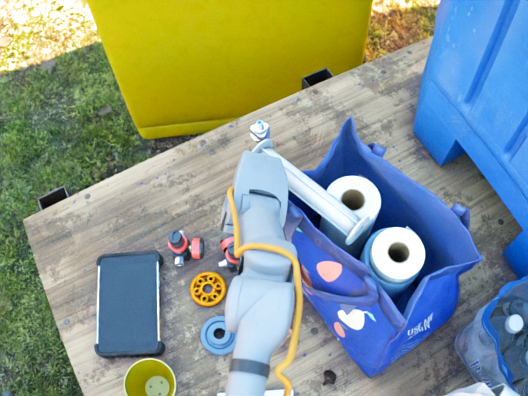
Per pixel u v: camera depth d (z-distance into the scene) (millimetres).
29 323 1618
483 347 866
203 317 1028
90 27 2238
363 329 811
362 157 961
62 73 2119
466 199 1119
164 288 1061
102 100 2020
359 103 1255
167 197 1160
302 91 1280
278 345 534
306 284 908
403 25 2148
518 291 1009
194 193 1161
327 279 823
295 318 552
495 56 790
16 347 1575
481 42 792
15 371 1537
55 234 1130
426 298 804
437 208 811
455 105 956
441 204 791
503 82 786
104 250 1107
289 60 1604
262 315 533
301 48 1559
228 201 770
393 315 732
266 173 767
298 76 1676
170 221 1132
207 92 1710
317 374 962
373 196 830
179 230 1121
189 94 1711
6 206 1826
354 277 786
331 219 790
